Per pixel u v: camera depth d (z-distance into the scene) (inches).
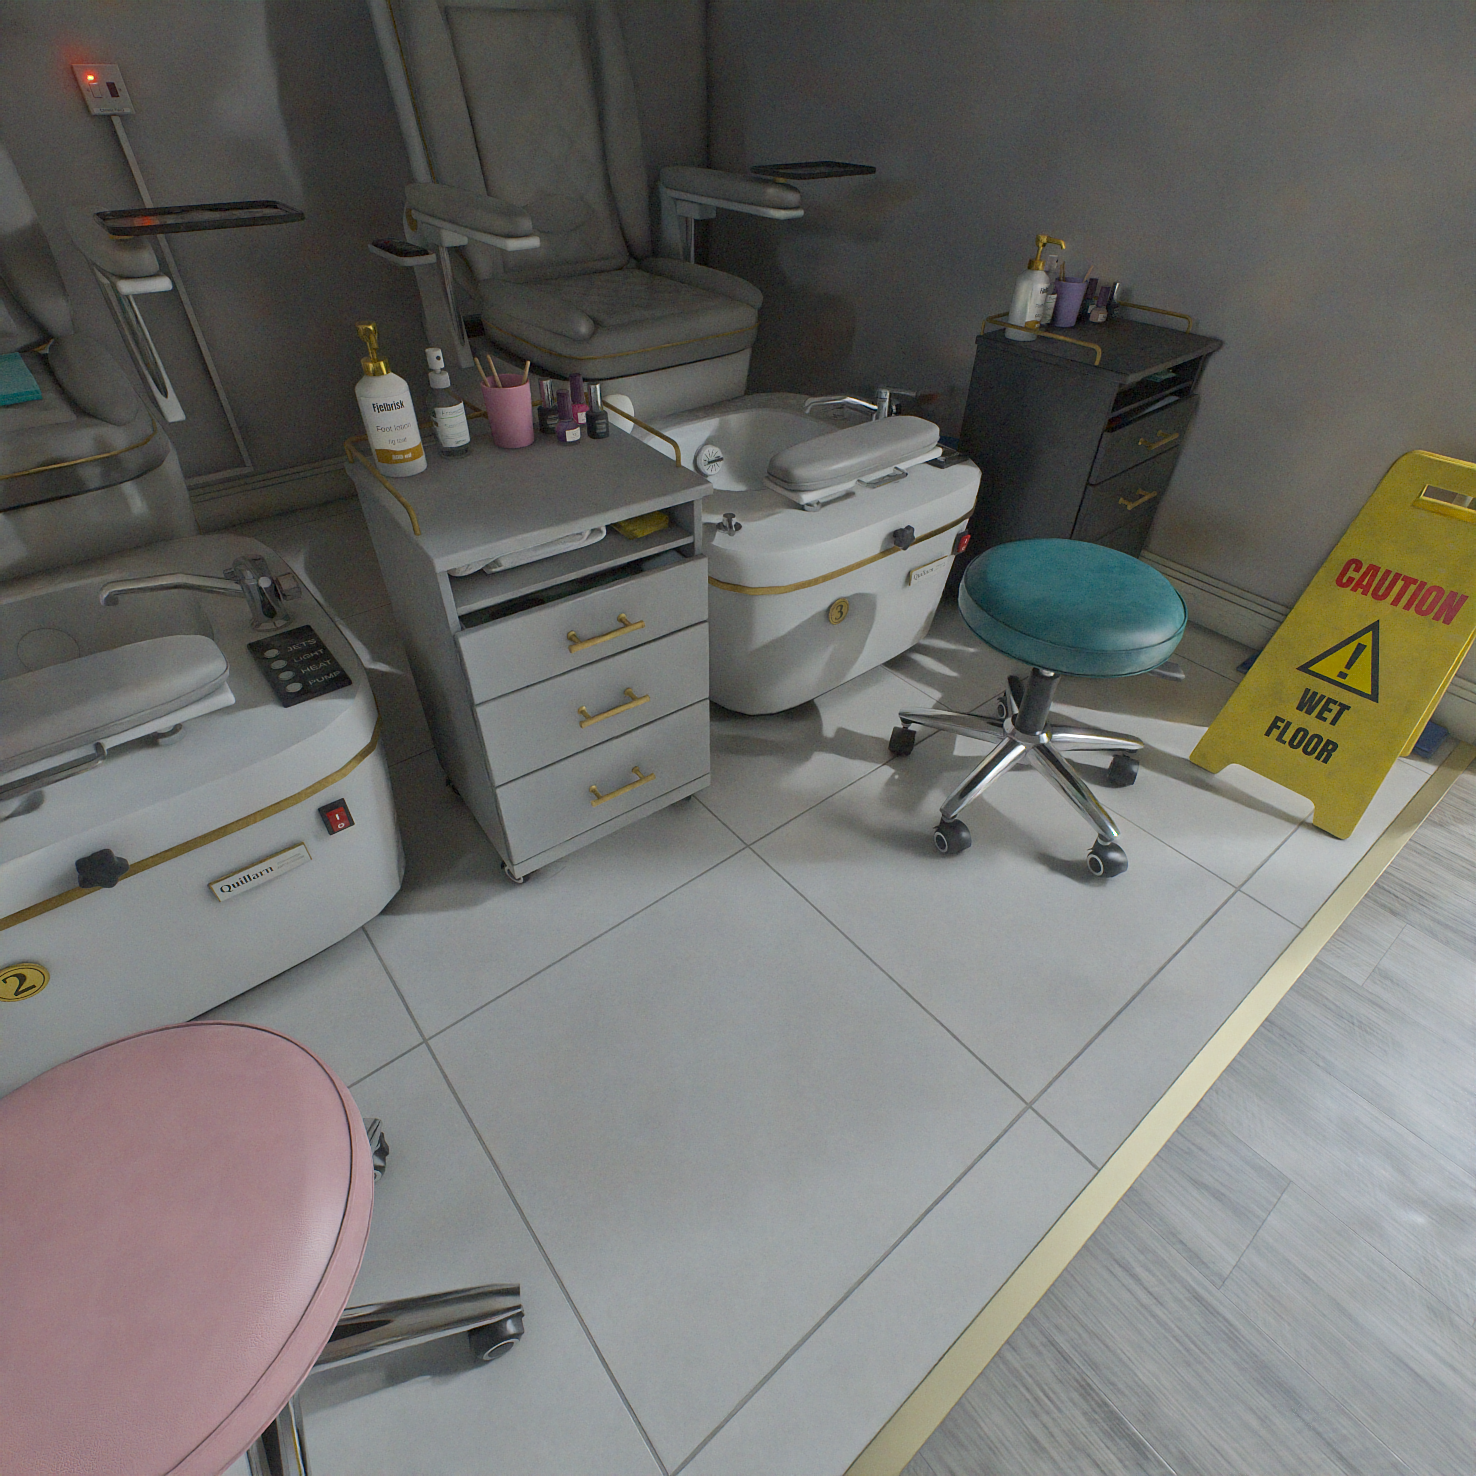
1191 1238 38.52
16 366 52.93
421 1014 46.77
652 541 44.92
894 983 48.83
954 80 78.43
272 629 46.27
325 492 98.01
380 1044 45.33
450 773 56.56
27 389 49.54
